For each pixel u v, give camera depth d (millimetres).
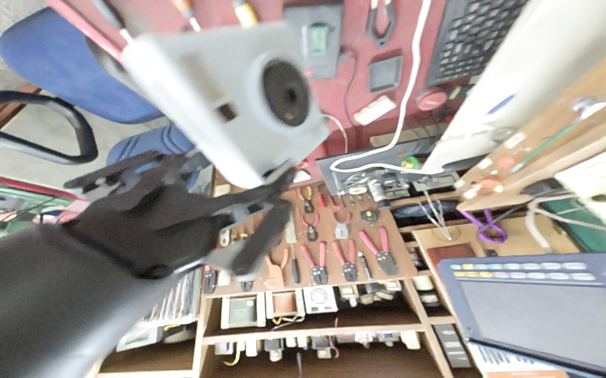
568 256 305
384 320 780
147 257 97
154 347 1099
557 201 755
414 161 667
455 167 535
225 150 139
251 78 130
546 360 302
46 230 81
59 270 71
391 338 735
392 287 812
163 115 923
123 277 80
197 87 107
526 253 722
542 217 769
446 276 448
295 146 183
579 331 282
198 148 162
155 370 811
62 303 69
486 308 376
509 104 350
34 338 64
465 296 409
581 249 708
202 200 124
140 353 1030
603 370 261
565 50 260
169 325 958
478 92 318
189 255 99
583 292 286
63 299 69
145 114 893
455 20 380
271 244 113
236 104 128
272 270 871
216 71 114
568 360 285
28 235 77
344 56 419
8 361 60
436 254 780
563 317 297
